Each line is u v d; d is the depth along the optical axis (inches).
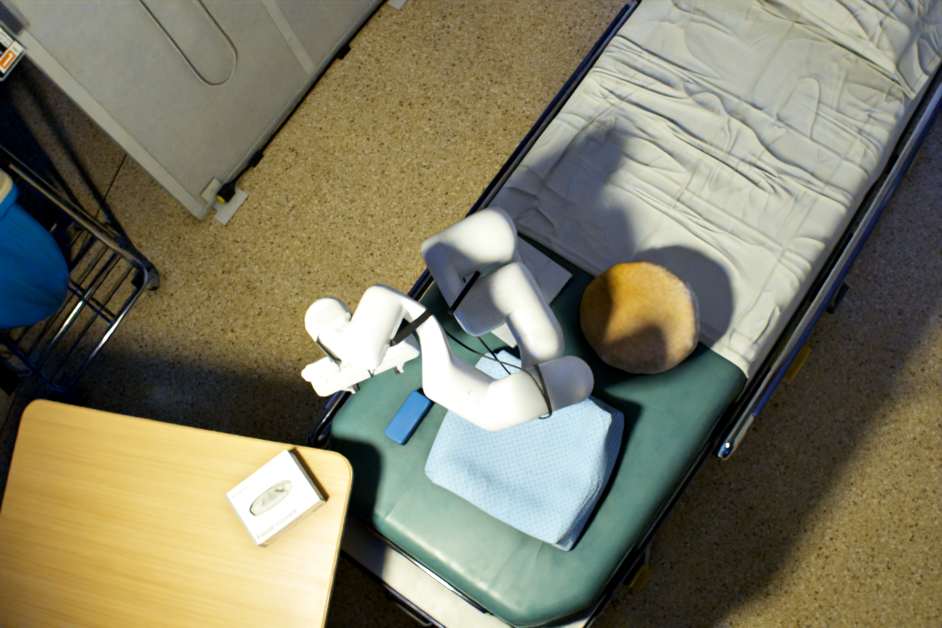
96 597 76.05
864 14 82.61
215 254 123.15
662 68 88.86
